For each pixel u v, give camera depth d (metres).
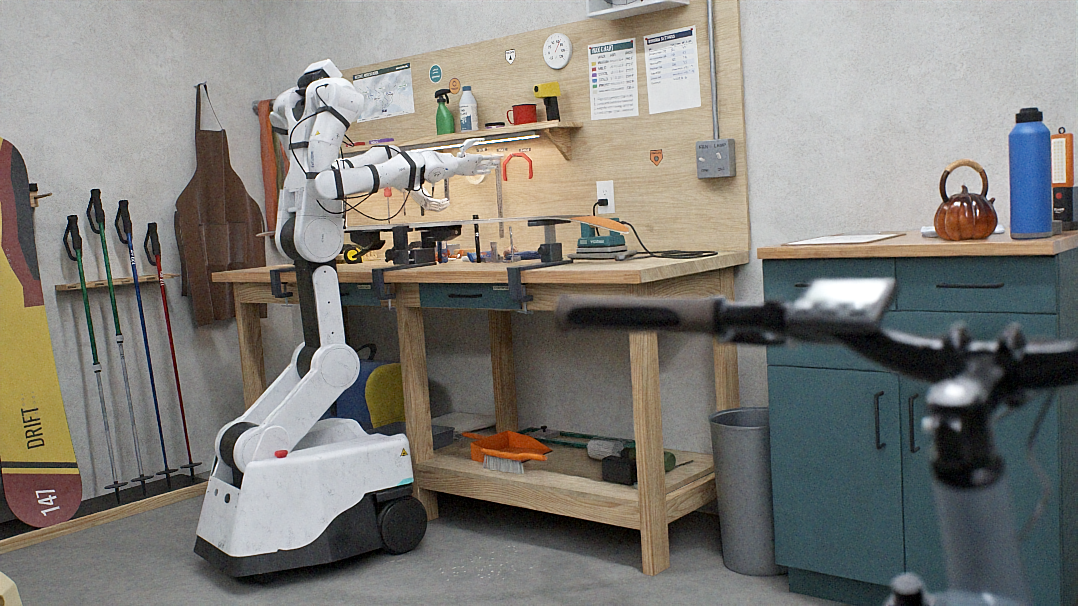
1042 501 0.742
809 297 0.807
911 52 2.891
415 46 4.157
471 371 4.175
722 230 3.326
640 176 3.505
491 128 3.726
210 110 4.566
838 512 2.597
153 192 4.364
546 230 3.201
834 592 2.708
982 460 0.699
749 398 3.360
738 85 3.226
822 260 2.543
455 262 3.734
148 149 4.344
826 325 0.776
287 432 3.202
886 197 2.987
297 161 3.086
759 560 2.912
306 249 3.218
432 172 3.262
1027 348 0.720
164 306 4.274
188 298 4.497
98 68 4.173
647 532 2.971
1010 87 2.735
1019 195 2.268
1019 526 2.315
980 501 0.702
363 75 4.347
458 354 4.212
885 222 2.998
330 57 4.504
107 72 4.202
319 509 3.110
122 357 4.114
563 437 3.825
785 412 2.659
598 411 3.774
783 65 3.143
